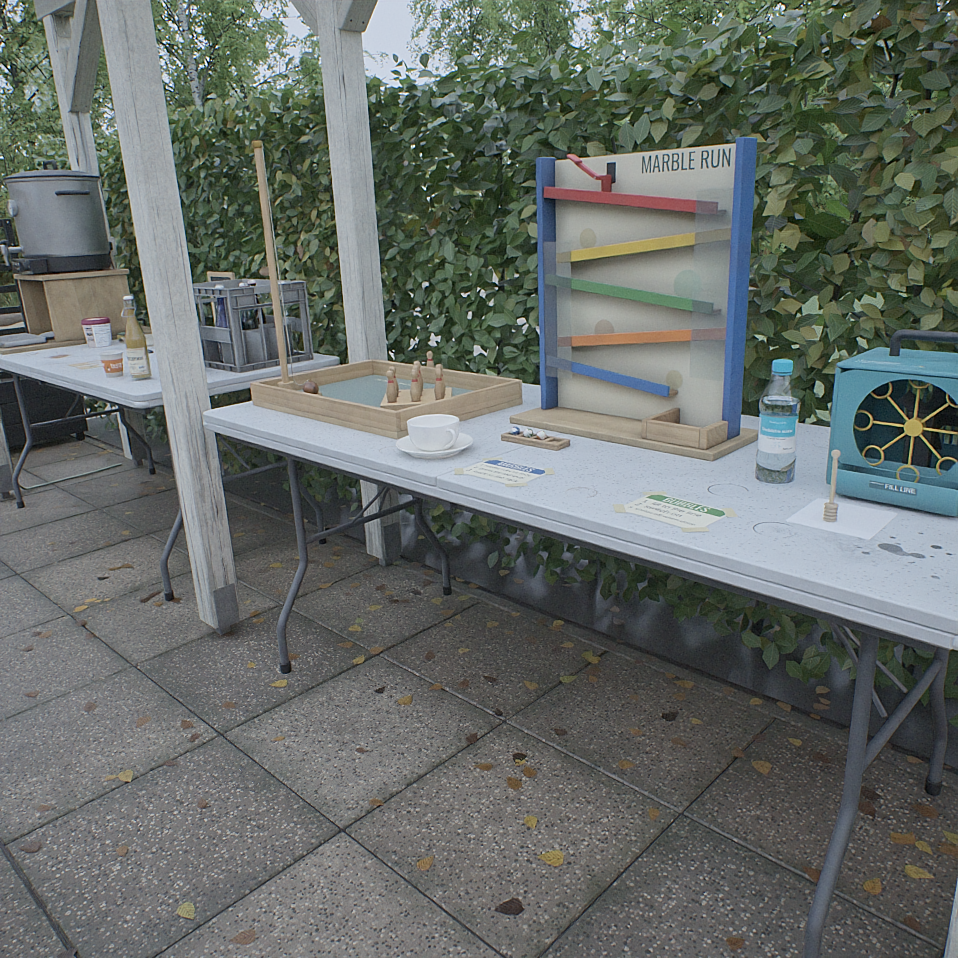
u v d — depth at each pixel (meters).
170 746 1.981
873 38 1.607
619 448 1.648
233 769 1.888
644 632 2.407
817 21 1.742
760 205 2.036
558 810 1.715
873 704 2.019
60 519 3.584
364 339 2.652
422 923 1.454
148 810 1.767
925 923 1.411
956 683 2.090
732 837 1.623
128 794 1.820
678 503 1.328
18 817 1.762
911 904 1.450
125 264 4.128
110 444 4.787
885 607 0.987
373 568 2.939
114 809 1.774
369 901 1.506
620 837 1.634
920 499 1.229
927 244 1.620
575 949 1.391
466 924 1.452
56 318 3.423
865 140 1.767
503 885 1.530
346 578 2.876
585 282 1.749
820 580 1.040
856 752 1.225
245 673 2.288
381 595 2.726
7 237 4.757
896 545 1.133
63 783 1.865
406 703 2.111
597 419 1.809
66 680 2.292
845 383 1.299
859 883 1.499
